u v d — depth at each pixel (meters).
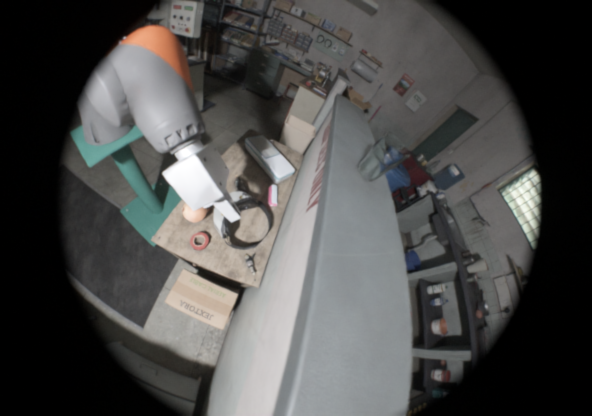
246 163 0.681
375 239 0.194
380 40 1.834
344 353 0.102
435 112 2.418
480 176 1.405
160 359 0.543
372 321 0.128
